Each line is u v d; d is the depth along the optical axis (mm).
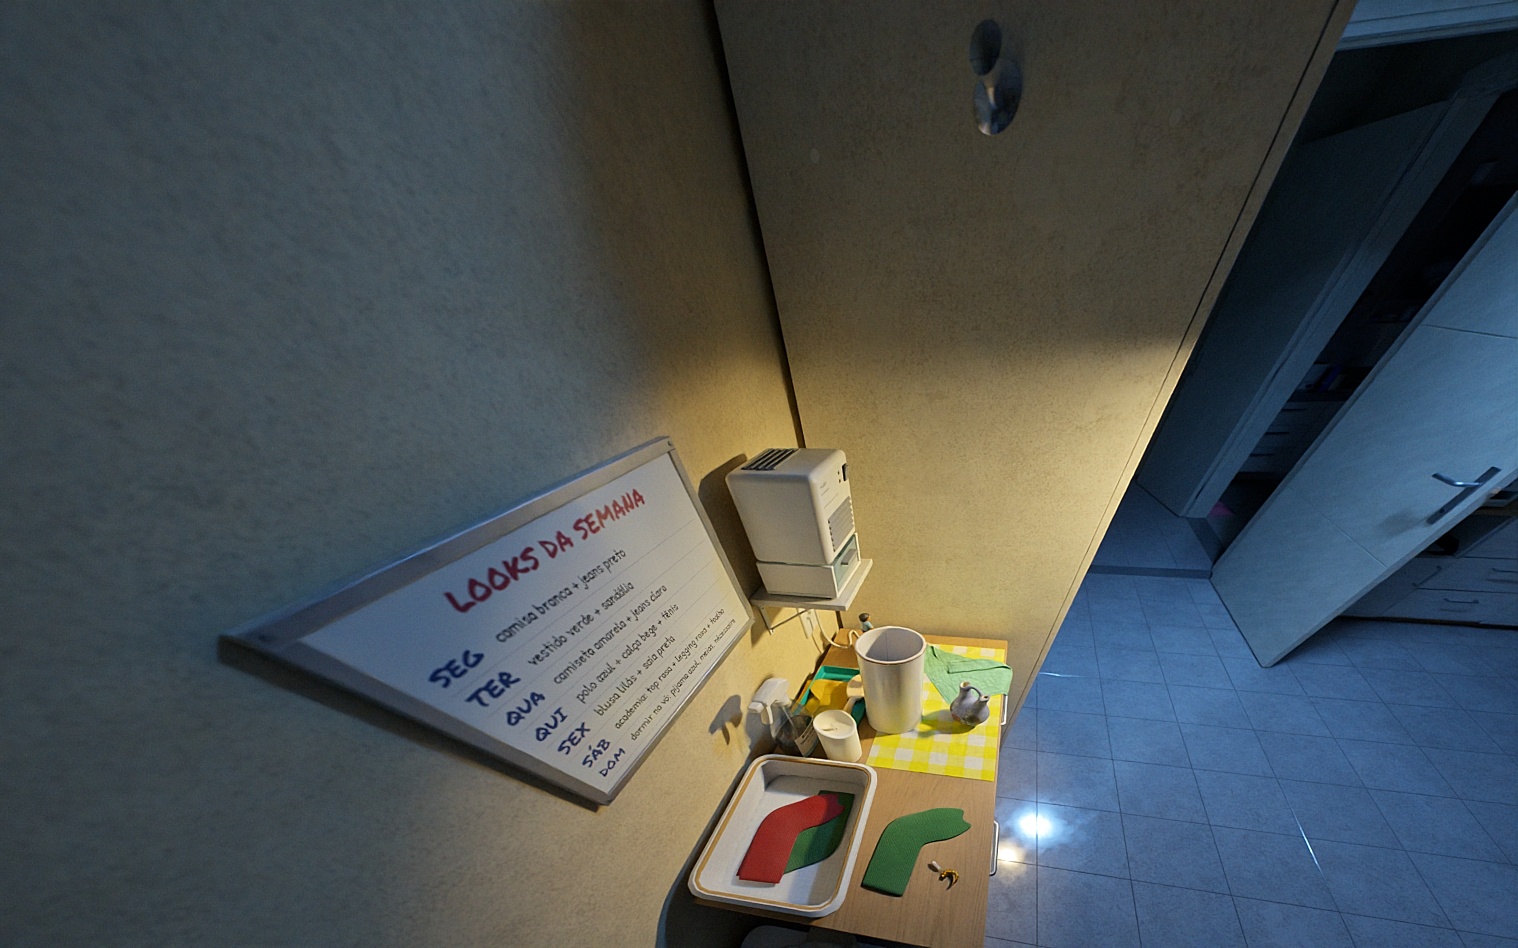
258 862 238
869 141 464
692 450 513
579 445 375
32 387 162
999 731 898
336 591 239
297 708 242
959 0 387
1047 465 730
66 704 179
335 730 259
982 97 425
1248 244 2742
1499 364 1338
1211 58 391
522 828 389
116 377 177
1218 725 1905
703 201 460
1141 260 506
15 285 156
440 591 288
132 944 204
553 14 299
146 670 195
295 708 241
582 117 329
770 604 706
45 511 168
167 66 175
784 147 477
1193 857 1491
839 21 405
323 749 255
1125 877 1452
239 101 192
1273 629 2115
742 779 751
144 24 169
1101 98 418
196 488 199
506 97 282
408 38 237
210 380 197
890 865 700
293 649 227
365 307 239
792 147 476
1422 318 1663
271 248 207
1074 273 525
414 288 257
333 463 238
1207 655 2241
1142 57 396
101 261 170
